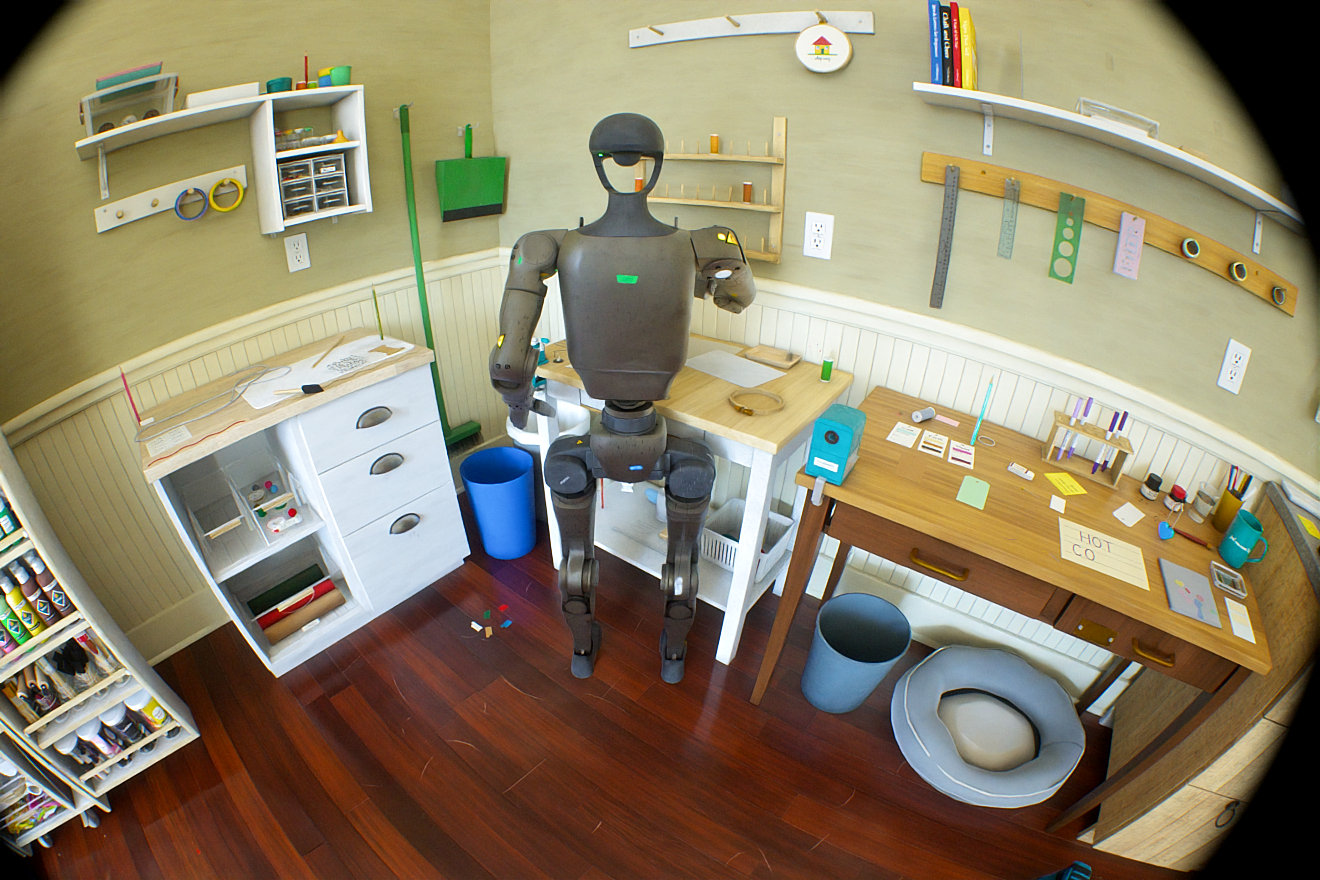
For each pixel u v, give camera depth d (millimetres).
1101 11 381
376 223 1421
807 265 1159
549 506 1557
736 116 1071
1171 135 435
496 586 1631
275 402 1021
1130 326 697
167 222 926
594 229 732
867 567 1413
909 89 787
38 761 542
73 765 633
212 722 1069
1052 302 808
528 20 1247
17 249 594
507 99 1466
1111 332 735
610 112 1274
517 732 1173
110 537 1042
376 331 1578
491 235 1770
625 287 759
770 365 1228
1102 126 479
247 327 1225
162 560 1200
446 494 1481
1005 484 787
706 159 1127
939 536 707
